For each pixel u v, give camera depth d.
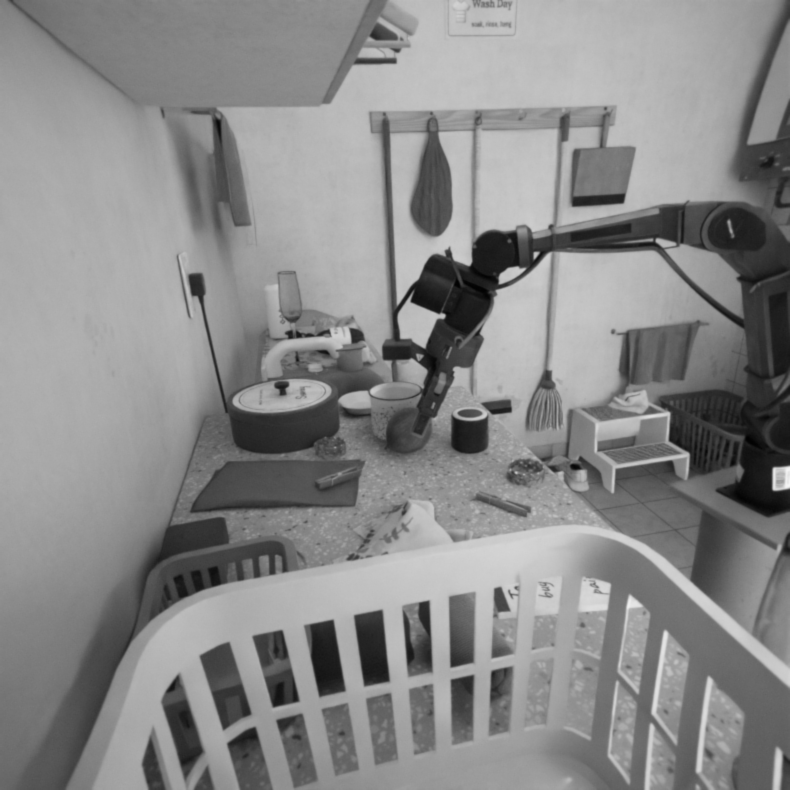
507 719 0.407
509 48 2.012
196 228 1.233
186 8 0.440
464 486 0.729
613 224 0.666
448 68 1.989
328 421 0.881
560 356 2.502
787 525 0.722
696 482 0.831
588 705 0.416
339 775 0.350
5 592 0.323
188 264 1.017
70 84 0.550
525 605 0.348
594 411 2.508
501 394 2.503
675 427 2.658
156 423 0.683
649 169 2.287
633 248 0.725
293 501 0.696
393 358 0.765
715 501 0.780
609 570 0.338
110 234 0.593
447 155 2.090
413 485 0.738
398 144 2.038
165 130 1.007
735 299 2.602
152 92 0.733
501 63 2.023
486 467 0.778
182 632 0.291
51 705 0.367
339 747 0.392
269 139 1.940
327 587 0.315
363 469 0.788
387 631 0.330
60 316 0.436
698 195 2.377
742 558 0.763
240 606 0.306
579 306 2.435
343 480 0.746
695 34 2.148
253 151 1.942
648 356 2.528
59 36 0.530
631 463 2.316
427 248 2.194
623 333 2.466
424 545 0.564
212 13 0.448
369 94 1.961
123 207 0.658
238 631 0.309
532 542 0.338
